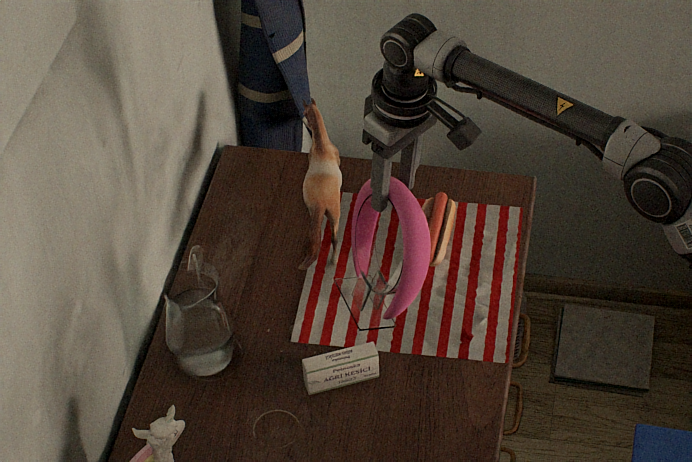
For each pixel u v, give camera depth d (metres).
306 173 1.945
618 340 2.760
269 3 1.854
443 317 1.742
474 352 1.699
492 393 1.655
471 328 1.727
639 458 1.555
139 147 1.633
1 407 1.286
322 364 1.633
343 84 2.560
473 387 1.662
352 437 1.615
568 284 2.844
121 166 1.574
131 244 1.645
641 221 2.682
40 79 1.295
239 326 1.745
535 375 2.739
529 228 1.855
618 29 2.336
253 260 1.827
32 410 1.370
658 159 1.170
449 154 2.646
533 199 1.895
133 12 1.549
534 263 2.839
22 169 1.277
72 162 1.411
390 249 1.832
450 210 1.831
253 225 1.874
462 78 1.274
